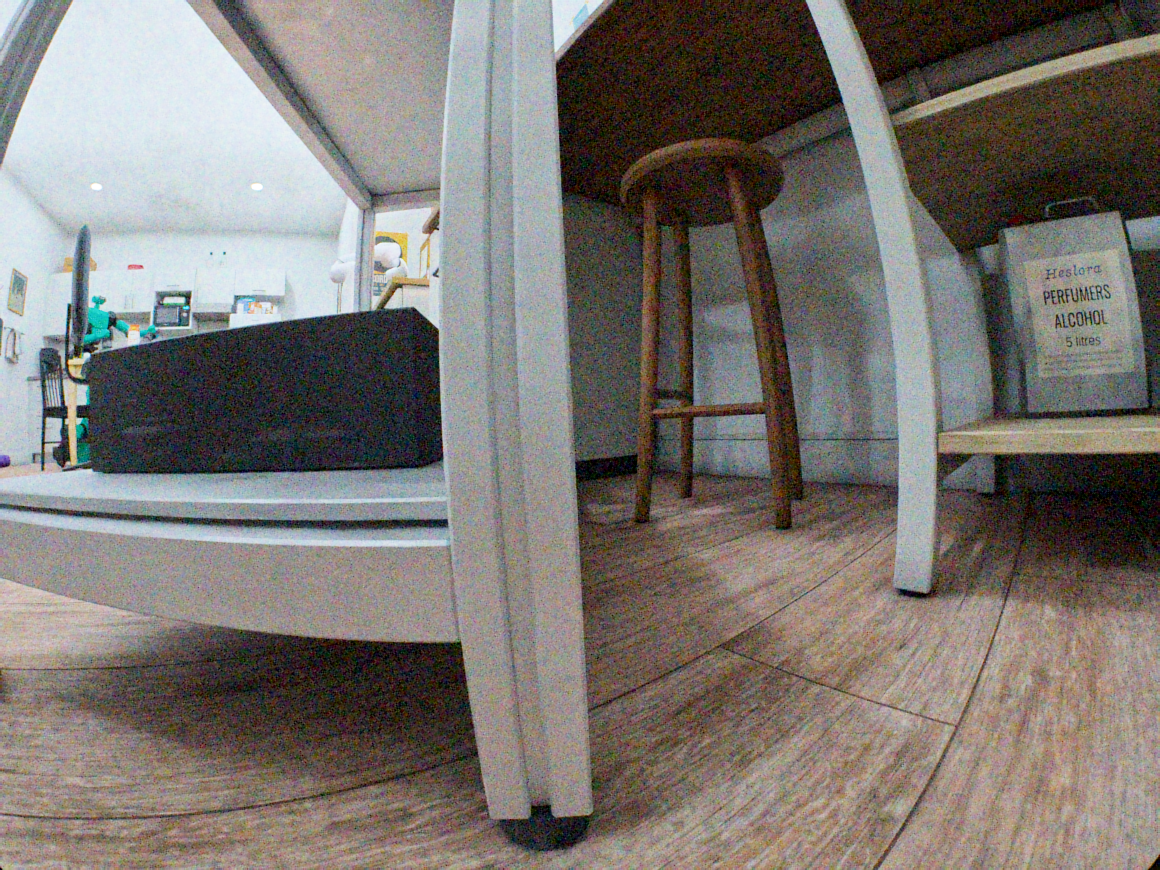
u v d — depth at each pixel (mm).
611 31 639
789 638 301
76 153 2109
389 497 155
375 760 187
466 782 177
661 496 972
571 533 136
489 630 134
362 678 270
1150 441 161
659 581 459
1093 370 308
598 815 155
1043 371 358
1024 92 223
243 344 260
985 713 159
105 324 2626
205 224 4087
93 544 124
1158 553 226
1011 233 370
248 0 380
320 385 264
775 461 623
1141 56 115
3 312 2137
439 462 306
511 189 142
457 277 134
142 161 2624
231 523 153
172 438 255
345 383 265
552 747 135
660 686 262
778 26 591
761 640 306
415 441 268
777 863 114
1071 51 371
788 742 188
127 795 110
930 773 135
